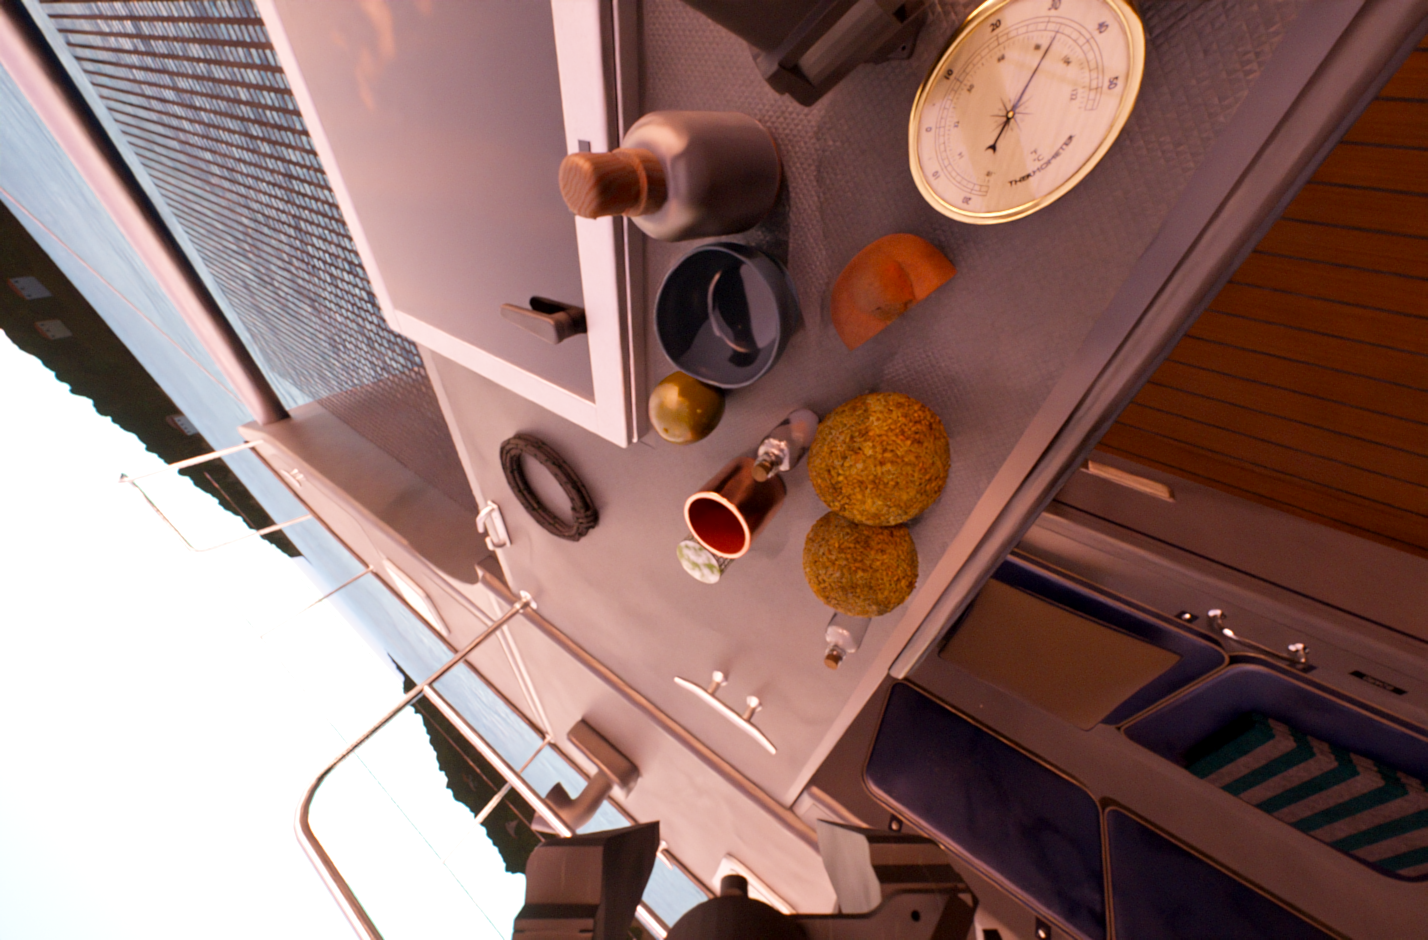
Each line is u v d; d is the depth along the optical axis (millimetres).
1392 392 810
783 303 331
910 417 320
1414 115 667
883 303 299
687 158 248
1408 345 774
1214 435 977
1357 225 742
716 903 134
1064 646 822
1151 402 1008
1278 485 964
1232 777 814
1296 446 914
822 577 410
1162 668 767
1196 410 972
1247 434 946
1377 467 867
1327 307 802
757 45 172
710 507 501
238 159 1551
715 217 283
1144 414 1026
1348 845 761
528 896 158
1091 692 830
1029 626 845
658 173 248
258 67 1182
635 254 435
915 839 160
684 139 246
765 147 298
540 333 491
